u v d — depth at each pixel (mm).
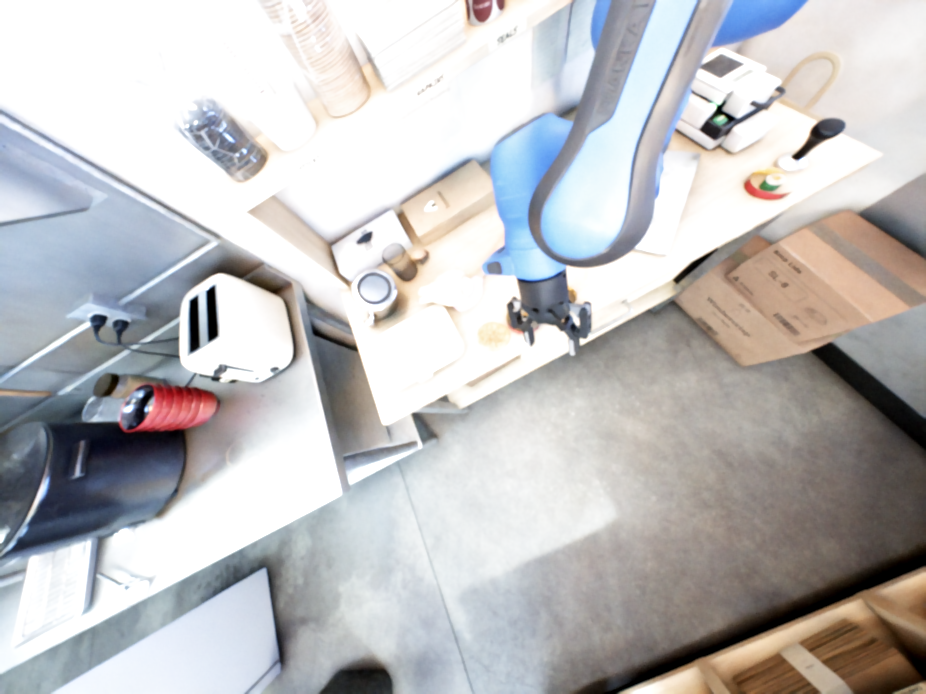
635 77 155
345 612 1296
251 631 1258
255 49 448
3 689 1651
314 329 1166
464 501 1317
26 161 438
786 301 902
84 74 398
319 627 1304
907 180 724
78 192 488
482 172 743
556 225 215
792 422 1094
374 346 615
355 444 955
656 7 139
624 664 998
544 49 635
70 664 1587
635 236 203
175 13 388
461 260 723
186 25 400
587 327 394
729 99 572
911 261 746
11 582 746
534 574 1153
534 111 759
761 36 830
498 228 725
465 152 772
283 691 1257
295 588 1393
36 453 536
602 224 198
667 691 881
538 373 1423
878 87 693
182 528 680
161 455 693
